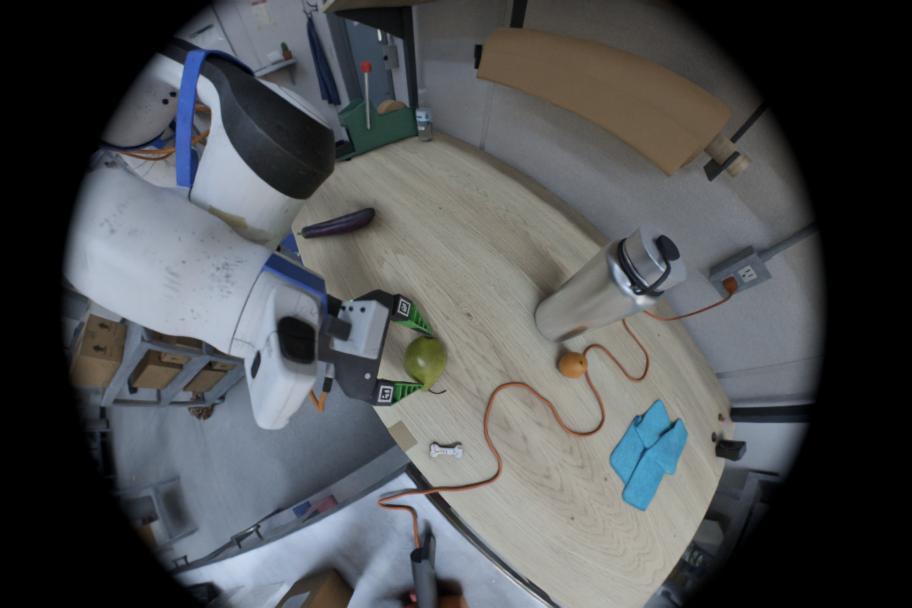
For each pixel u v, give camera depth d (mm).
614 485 207
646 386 276
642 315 340
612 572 124
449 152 582
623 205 357
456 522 214
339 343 109
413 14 298
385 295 203
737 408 199
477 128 560
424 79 527
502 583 147
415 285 361
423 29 338
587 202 442
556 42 137
